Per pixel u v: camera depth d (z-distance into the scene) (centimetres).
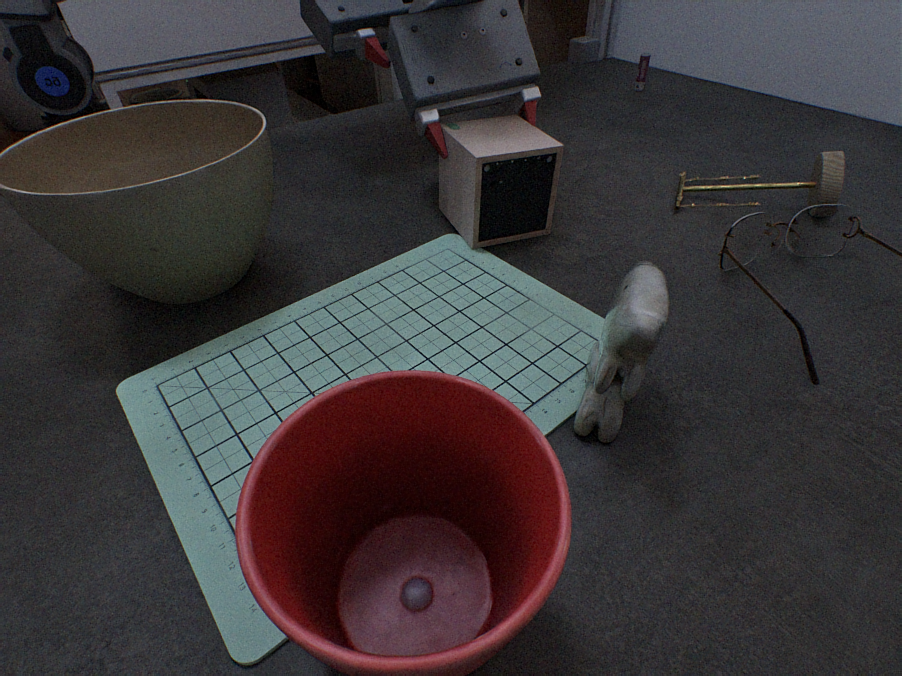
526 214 44.8
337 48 49.8
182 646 22.1
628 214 49.5
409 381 20.3
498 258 43.9
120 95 390.5
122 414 32.3
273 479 17.8
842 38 65.3
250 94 218.0
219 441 30.0
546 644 21.6
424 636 21.2
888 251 43.0
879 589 22.8
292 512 19.0
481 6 44.5
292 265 44.8
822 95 69.5
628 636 21.7
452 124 45.5
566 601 22.9
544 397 31.7
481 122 46.0
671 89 78.9
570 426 30.3
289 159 63.2
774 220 47.6
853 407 30.6
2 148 311.4
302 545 19.7
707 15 77.9
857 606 22.3
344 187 56.5
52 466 29.5
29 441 31.0
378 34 51.0
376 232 48.7
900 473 27.1
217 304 40.9
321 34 50.8
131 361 36.1
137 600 23.6
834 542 24.4
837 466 27.6
